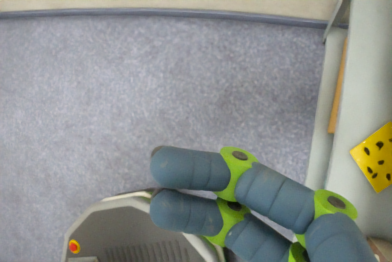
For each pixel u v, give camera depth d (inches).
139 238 34.16
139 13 43.68
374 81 20.09
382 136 19.75
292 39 39.15
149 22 44.45
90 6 43.77
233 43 41.23
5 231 53.70
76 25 48.04
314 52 38.45
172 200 3.63
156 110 44.35
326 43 34.47
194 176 3.59
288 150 39.63
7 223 53.44
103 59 46.63
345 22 34.79
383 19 19.76
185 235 32.71
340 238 2.80
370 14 19.99
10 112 52.43
